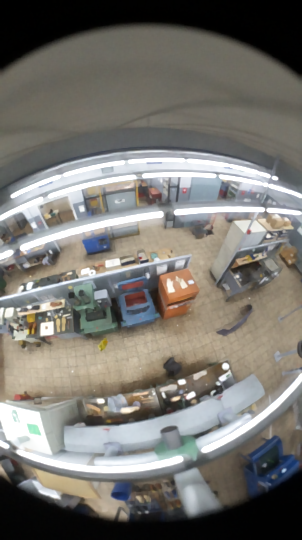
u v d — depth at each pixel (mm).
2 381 2070
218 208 1359
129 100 252
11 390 2001
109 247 4759
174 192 4740
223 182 7526
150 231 5526
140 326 3410
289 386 1952
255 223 2871
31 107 103
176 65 55
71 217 6431
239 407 1113
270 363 2533
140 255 3304
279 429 1190
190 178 4036
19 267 4201
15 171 2251
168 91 170
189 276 2752
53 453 563
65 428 1011
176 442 689
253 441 1255
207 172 2145
